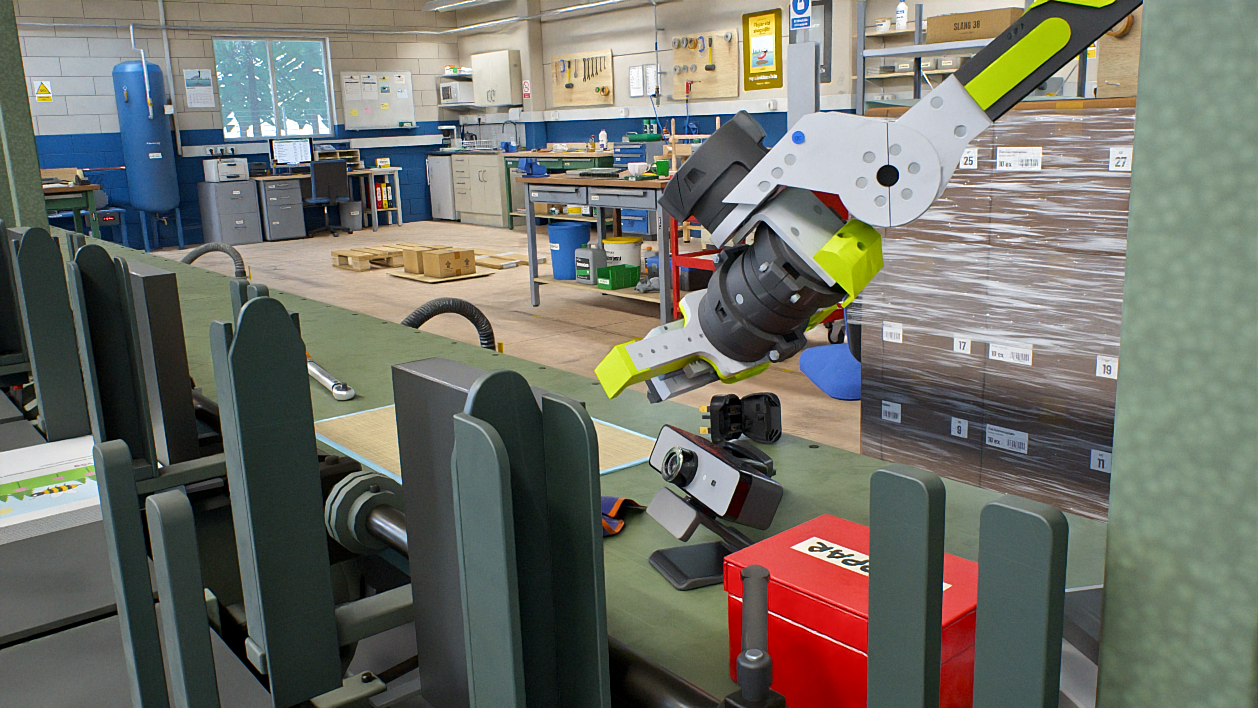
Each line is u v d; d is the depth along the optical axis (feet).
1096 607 2.047
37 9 35.002
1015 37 1.699
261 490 1.877
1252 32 0.843
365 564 5.340
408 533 1.913
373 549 2.574
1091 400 6.168
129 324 2.895
